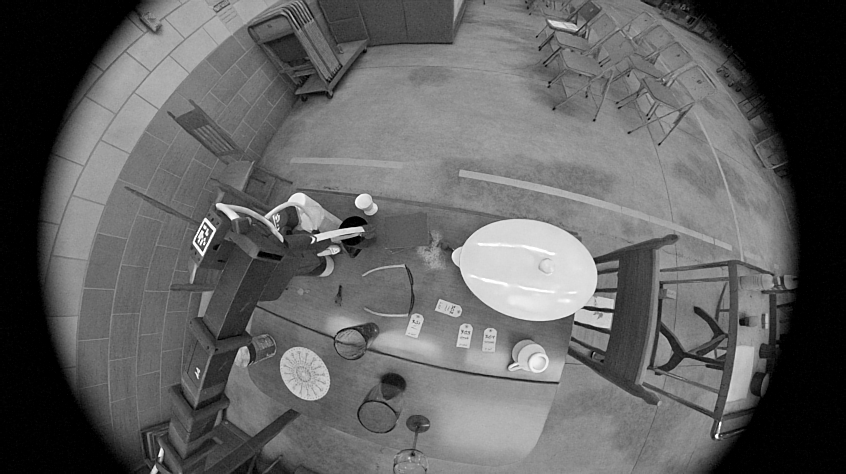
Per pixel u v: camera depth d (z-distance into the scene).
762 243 0.858
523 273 0.360
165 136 0.813
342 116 1.712
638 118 1.394
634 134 1.354
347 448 1.031
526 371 0.449
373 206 0.591
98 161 0.463
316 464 1.002
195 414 0.104
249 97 1.339
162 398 0.855
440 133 1.526
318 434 1.072
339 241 0.569
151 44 0.456
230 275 0.134
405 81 1.753
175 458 0.086
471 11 2.191
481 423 0.427
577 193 1.288
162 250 0.975
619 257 0.407
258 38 1.109
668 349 0.914
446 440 0.424
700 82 0.662
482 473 0.897
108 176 0.540
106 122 0.437
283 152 1.696
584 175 1.314
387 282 0.547
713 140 1.223
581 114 1.456
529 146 1.419
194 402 0.108
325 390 0.489
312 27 1.136
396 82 1.763
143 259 0.838
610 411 0.888
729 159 1.137
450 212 0.574
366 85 1.806
